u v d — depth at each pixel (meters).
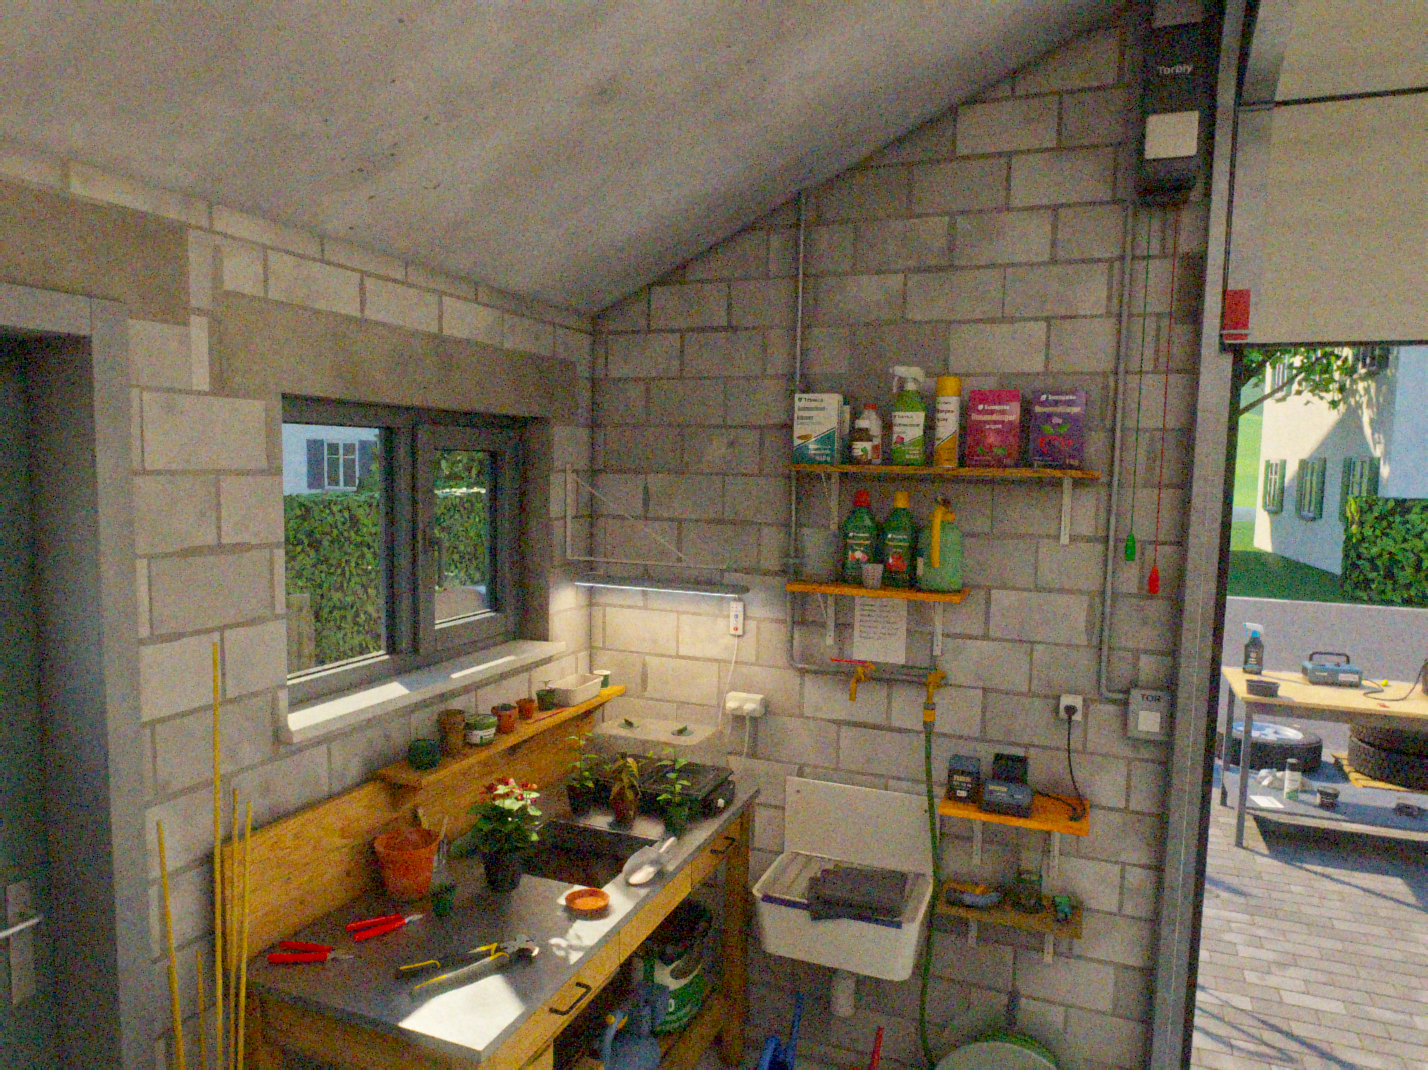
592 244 2.479
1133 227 2.396
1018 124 2.478
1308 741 5.806
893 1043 2.805
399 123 1.687
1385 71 2.072
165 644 1.656
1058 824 2.354
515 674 2.691
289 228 1.858
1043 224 2.475
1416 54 2.020
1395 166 2.127
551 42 1.638
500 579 2.778
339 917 1.987
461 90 1.667
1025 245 2.495
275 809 1.905
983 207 2.527
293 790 1.946
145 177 1.560
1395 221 2.135
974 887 2.645
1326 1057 2.966
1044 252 2.479
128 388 1.556
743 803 2.715
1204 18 2.167
